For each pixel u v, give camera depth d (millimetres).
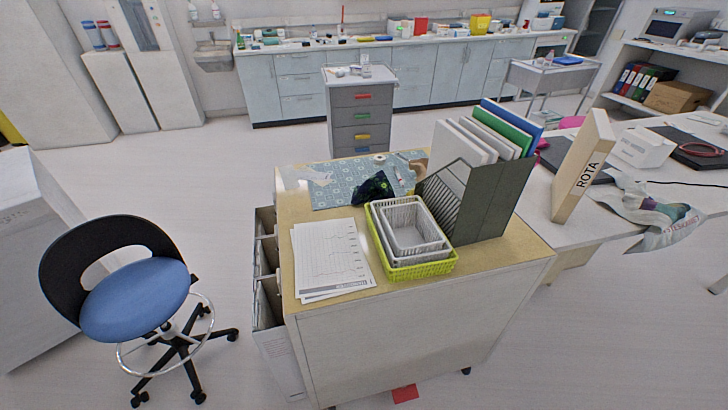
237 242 2186
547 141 1403
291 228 989
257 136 3552
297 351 874
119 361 1268
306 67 3350
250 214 2432
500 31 3867
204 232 2272
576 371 1471
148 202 2571
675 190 1139
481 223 871
